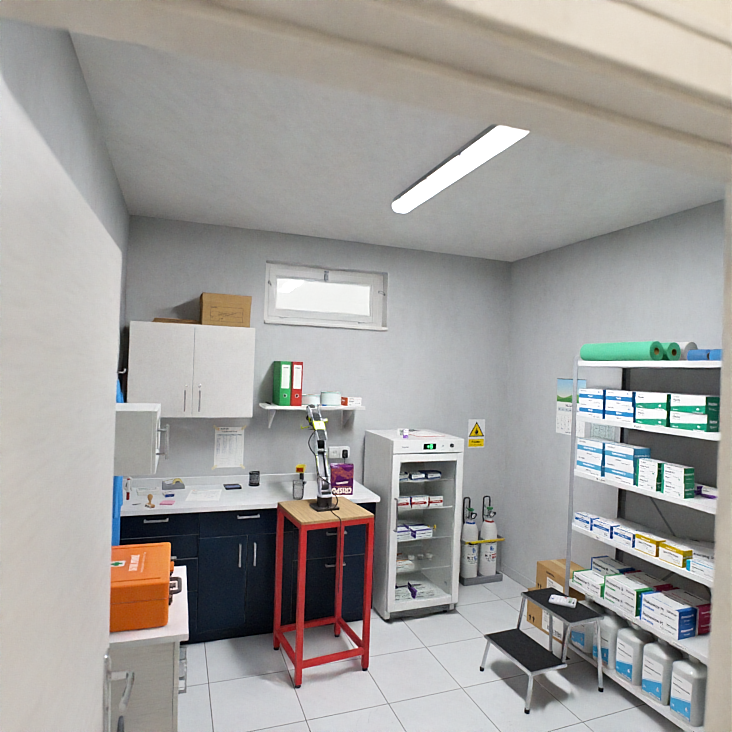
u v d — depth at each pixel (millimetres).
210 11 367
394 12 371
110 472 1181
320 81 468
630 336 3335
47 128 1370
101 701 1125
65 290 732
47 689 692
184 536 3108
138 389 3254
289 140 2275
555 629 3379
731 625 638
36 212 588
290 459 3903
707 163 580
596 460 2992
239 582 3223
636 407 2742
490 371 4519
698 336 2885
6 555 531
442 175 2455
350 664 3028
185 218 3568
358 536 3500
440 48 412
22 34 1118
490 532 4328
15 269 530
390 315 4185
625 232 3400
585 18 418
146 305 3546
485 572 4332
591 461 3029
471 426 4453
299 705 2633
